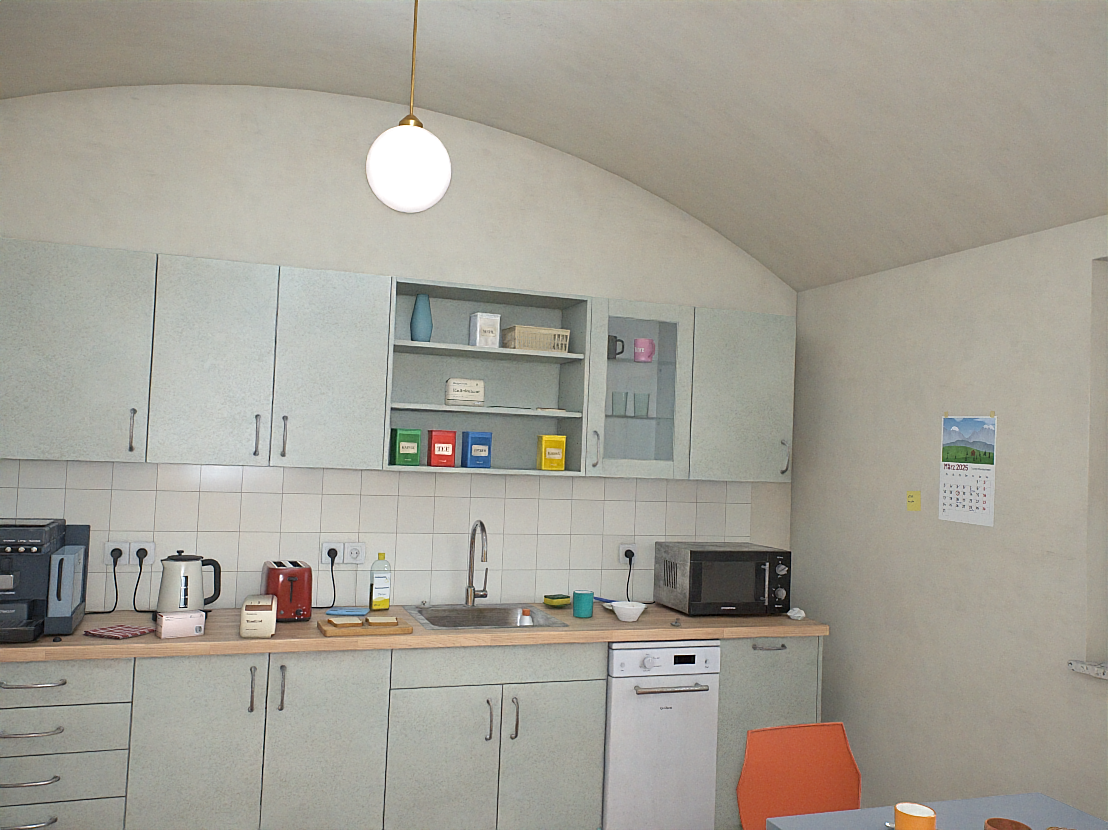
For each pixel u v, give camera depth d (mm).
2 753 2847
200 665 3034
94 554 3459
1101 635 2946
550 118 3802
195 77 3554
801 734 2728
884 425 3851
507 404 3967
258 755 3085
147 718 2979
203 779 3029
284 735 3113
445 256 3927
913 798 3593
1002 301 3303
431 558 3868
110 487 3482
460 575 3906
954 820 2209
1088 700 2907
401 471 3836
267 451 3356
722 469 3957
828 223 3809
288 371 3387
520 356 3787
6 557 2987
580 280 4124
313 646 3111
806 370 4384
